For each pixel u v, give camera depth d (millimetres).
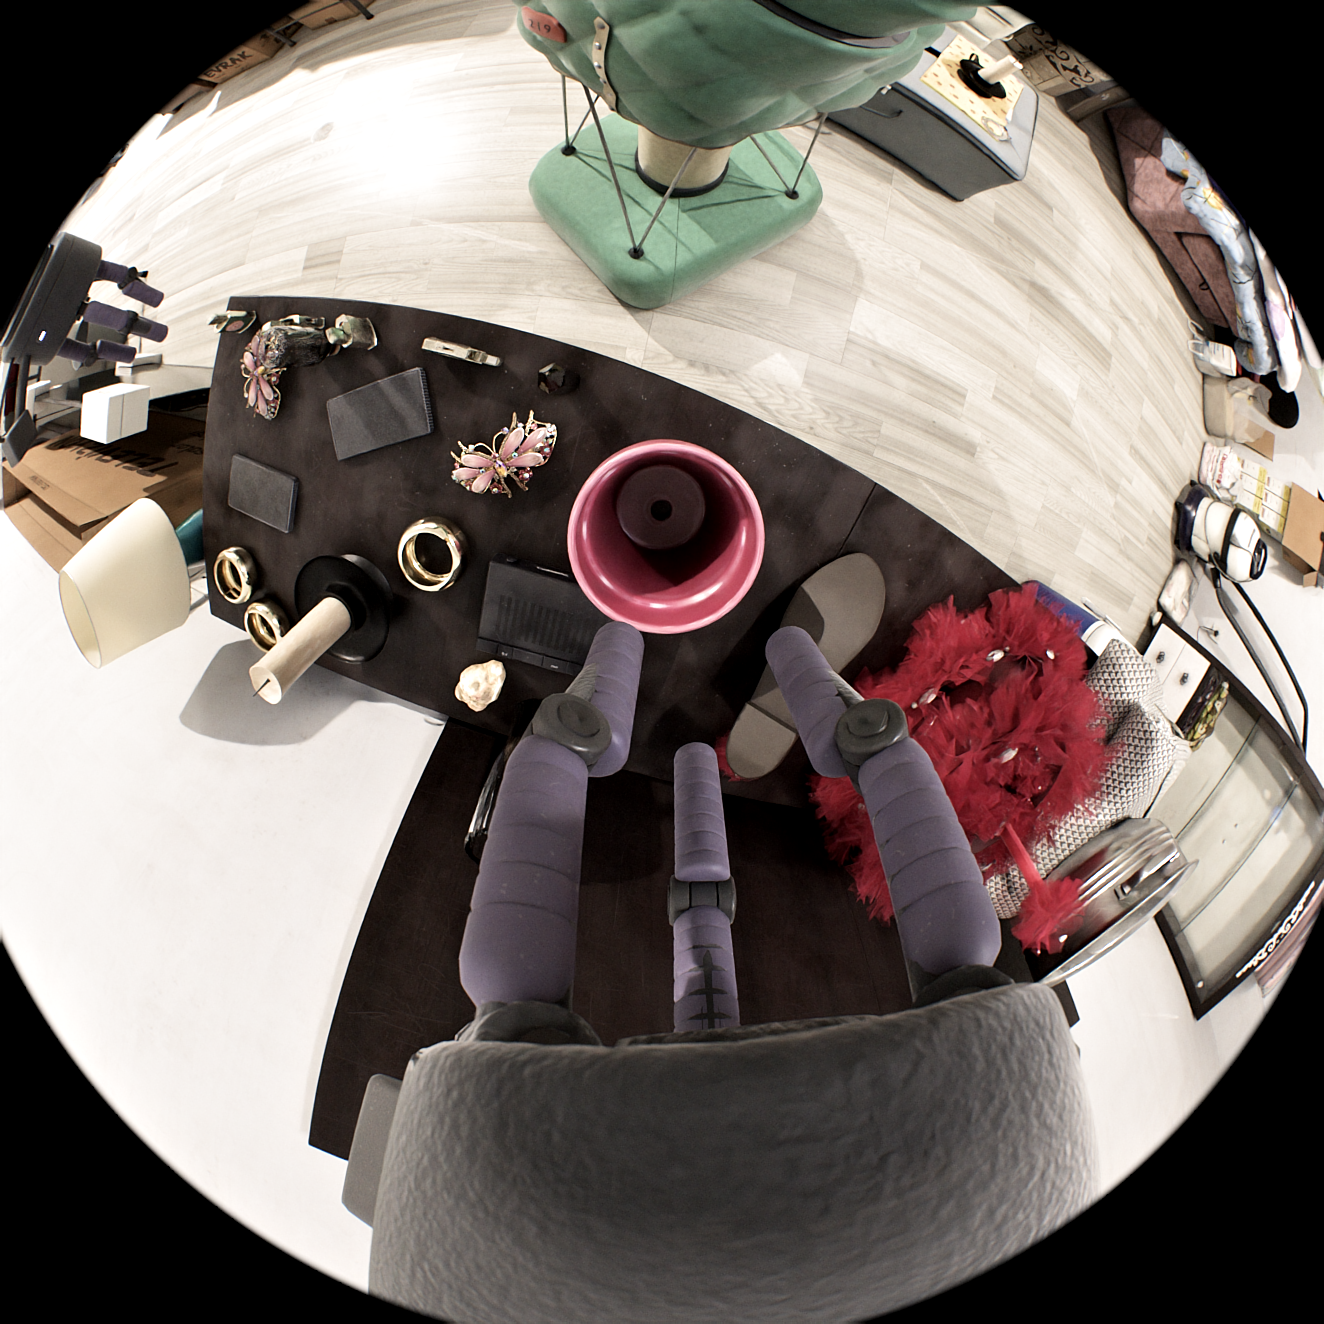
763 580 459
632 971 399
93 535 305
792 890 569
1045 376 823
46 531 284
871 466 1000
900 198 620
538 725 72
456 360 338
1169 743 340
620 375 356
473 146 546
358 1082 181
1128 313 618
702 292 797
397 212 619
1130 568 1128
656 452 306
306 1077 162
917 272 730
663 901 492
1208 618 1008
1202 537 825
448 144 529
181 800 298
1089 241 518
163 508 489
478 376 348
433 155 540
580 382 357
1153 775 359
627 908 468
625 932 439
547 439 374
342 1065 188
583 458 393
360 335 290
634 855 538
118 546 239
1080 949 299
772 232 615
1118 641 474
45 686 191
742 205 563
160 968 138
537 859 50
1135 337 659
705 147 272
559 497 411
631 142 483
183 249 427
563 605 432
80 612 223
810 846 658
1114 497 988
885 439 963
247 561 400
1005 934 573
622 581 368
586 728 74
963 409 907
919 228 661
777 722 435
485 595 424
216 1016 149
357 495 394
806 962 465
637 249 601
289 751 450
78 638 216
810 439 970
